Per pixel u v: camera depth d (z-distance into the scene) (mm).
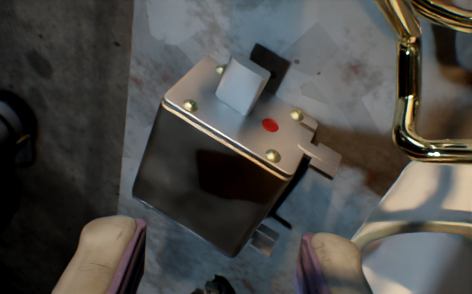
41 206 2107
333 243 106
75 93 1579
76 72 1517
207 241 163
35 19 1452
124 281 91
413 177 130
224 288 222
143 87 173
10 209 2231
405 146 88
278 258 200
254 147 132
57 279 2480
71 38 1439
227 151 133
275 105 148
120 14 1311
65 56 1494
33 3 1417
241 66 130
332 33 132
